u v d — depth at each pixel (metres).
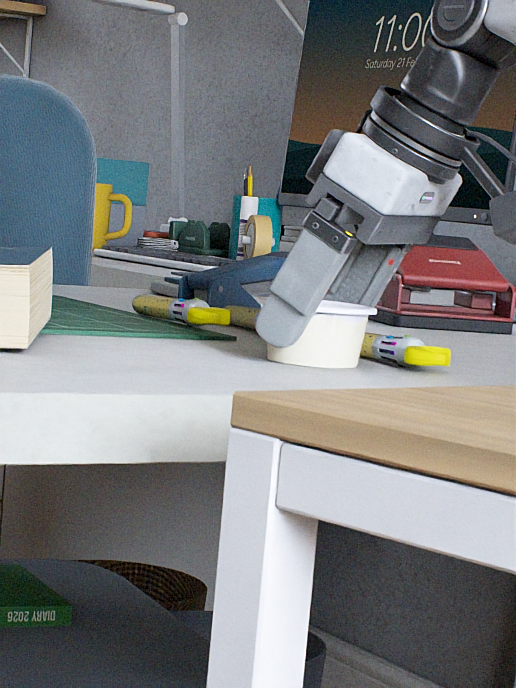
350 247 0.990
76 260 1.715
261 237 2.390
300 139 2.506
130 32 3.446
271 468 0.707
